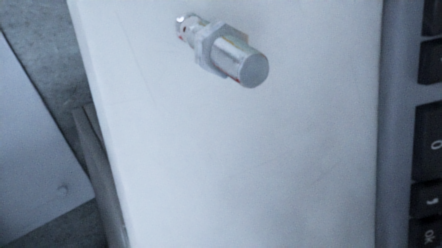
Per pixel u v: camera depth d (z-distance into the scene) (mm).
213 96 234
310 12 236
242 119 244
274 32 233
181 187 245
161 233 251
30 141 982
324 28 242
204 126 238
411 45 246
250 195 262
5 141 965
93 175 865
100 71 211
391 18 243
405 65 249
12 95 940
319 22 239
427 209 281
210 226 260
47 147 997
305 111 255
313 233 287
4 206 1010
